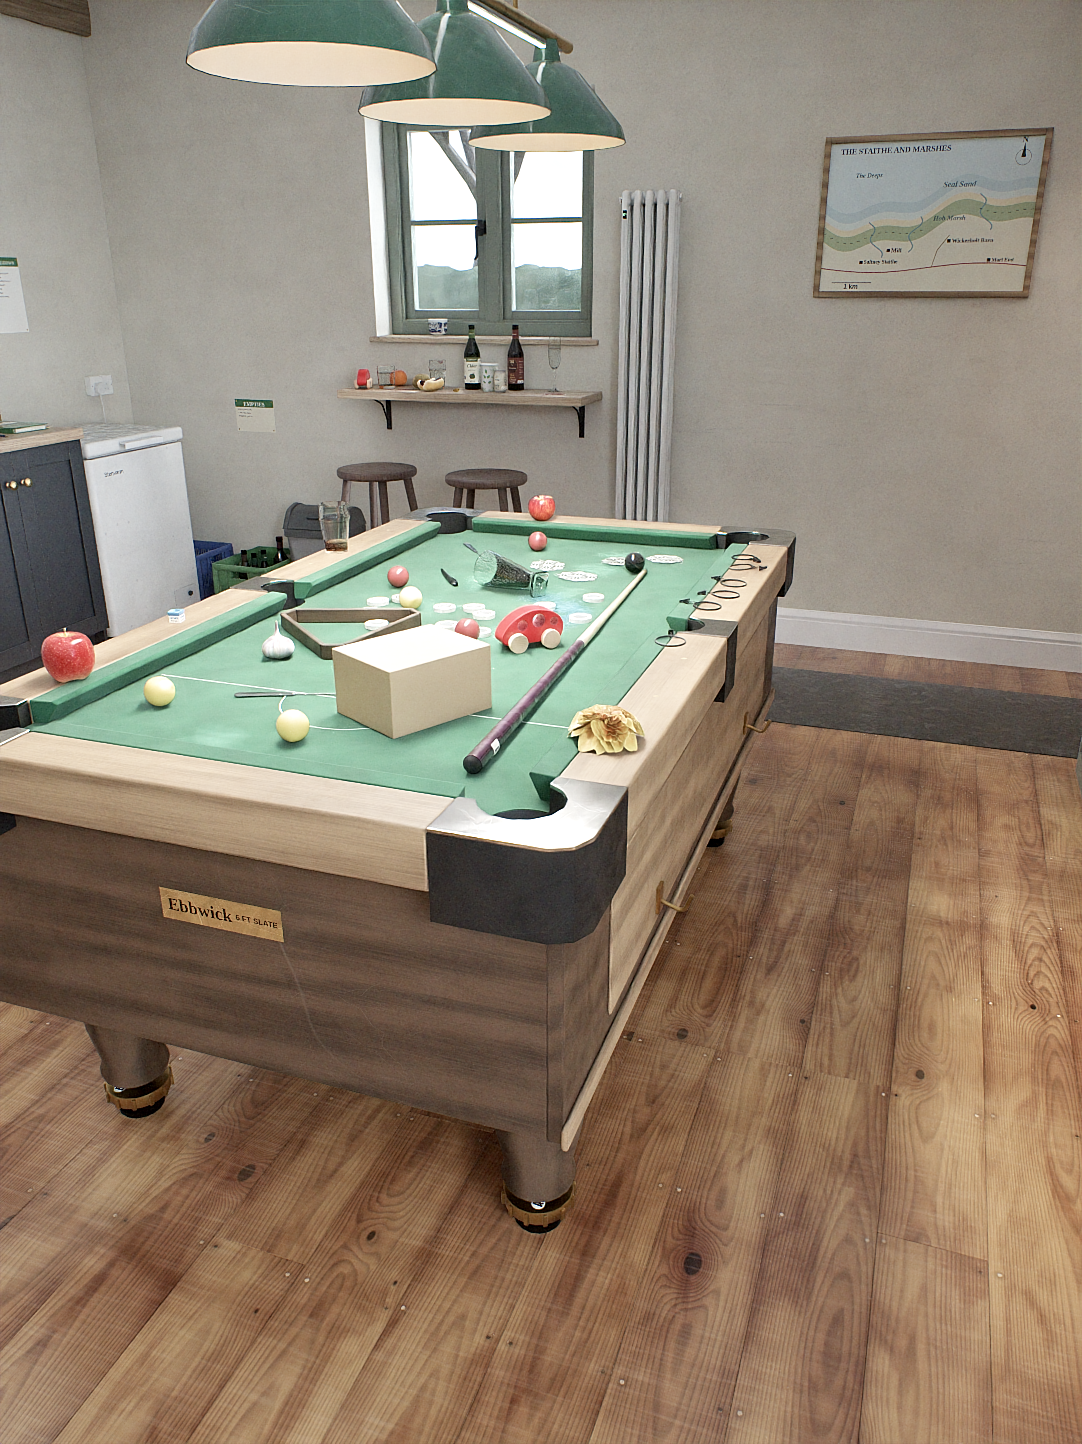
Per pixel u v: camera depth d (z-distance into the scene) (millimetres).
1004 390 4105
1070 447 4099
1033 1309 1659
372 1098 2092
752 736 2733
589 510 4818
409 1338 1616
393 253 4860
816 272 4159
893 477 4346
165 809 1462
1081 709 3966
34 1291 1694
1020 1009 2341
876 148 3960
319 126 4621
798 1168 1923
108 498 4539
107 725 1751
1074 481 4134
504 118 2052
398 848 1353
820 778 3432
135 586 4760
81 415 5117
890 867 2910
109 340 5227
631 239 4303
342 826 1370
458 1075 1501
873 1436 1477
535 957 1385
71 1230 1803
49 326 4872
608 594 2476
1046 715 3912
